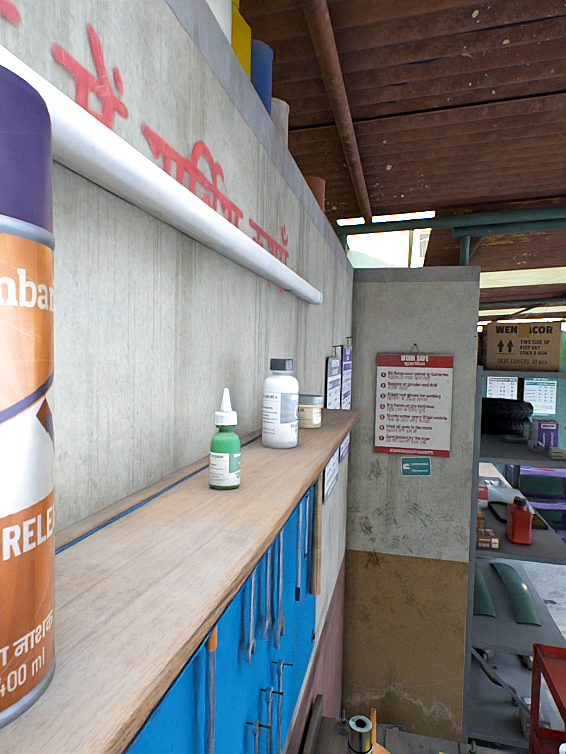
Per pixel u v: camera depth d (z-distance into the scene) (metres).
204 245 0.535
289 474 0.481
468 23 0.931
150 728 0.413
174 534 0.318
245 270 0.675
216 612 0.239
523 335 2.247
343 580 2.108
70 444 0.328
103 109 0.348
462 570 2.047
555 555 2.185
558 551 2.231
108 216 0.361
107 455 0.370
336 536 1.809
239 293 0.654
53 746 0.147
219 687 0.575
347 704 2.185
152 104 0.418
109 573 0.260
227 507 0.375
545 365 2.226
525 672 2.708
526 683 2.616
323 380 1.384
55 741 0.149
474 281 1.986
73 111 0.274
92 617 0.217
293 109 1.235
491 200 1.978
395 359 2.062
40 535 0.165
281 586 0.804
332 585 1.740
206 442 0.559
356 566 2.148
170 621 0.215
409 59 1.033
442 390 2.024
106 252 0.360
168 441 0.467
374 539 2.125
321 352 1.334
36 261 0.159
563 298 5.050
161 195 0.379
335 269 1.548
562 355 9.082
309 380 1.173
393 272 2.057
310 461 0.541
